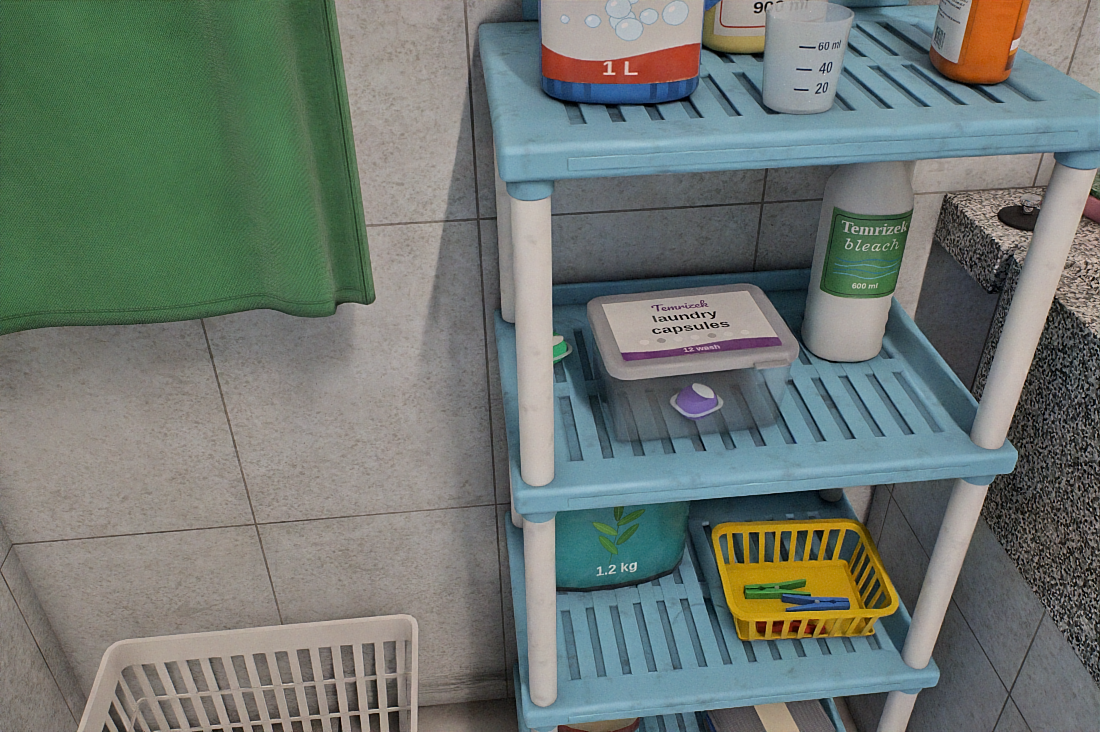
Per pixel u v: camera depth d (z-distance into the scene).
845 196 0.835
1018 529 0.914
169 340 1.011
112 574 1.196
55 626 1.238
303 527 1.185
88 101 0.693
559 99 0.679
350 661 1.341
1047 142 0.641
